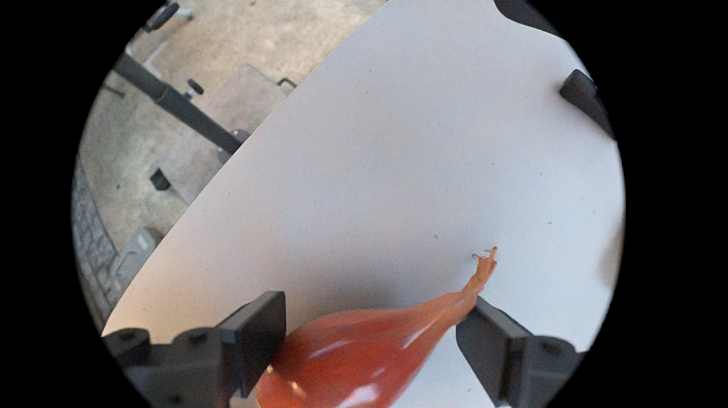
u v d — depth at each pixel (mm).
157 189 909
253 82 891
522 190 109
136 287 129
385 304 109
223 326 64
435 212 113
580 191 104
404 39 132
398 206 116
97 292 939
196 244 128
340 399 66
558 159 108
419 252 111
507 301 102
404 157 120
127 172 1019
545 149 110
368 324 77
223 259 124
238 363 63
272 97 865
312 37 992
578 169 106
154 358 52
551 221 104
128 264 862
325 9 1014
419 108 123
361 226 117
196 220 130
